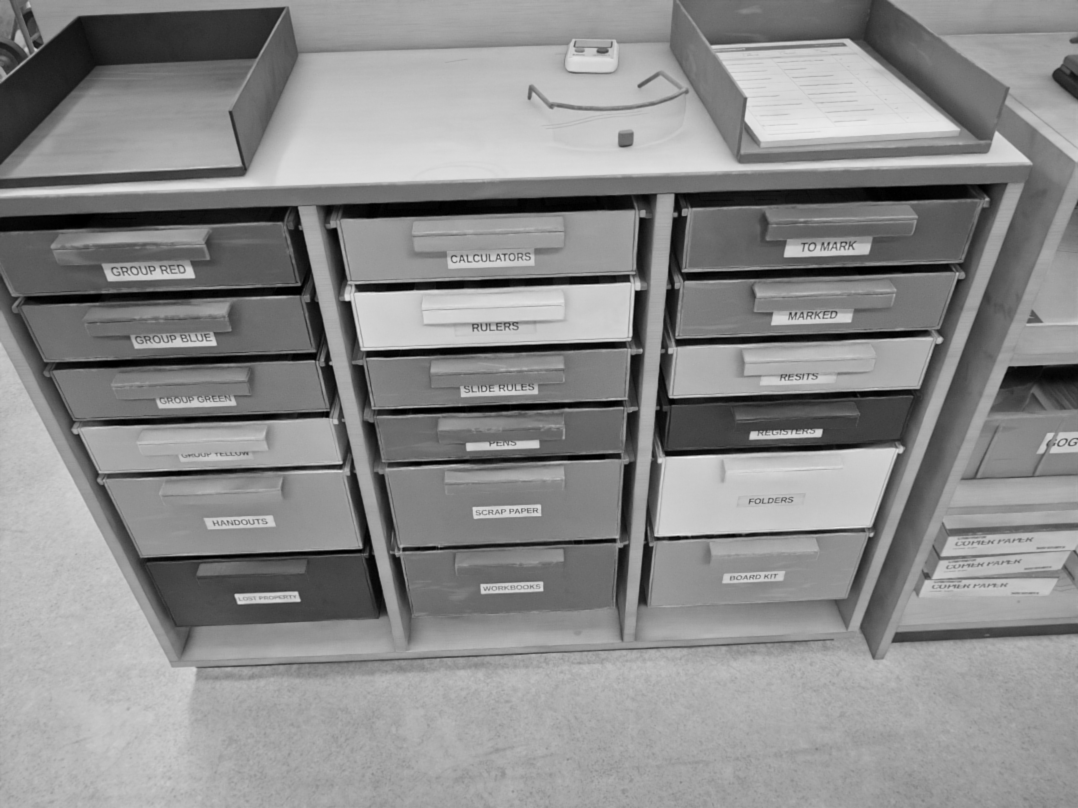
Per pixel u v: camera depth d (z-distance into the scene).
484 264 0.885
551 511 1.132
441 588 1.227
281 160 0.858
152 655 1.409
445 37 1.115
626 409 1.022
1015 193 0.852
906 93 0.943
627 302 0.923
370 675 1.375
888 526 1.174
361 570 1.194
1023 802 1.200
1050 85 0.987
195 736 1.298
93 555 1.576
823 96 0.939
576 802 1.212
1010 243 0.948
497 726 1.304
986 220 0.887
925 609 1.348
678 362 0.979
